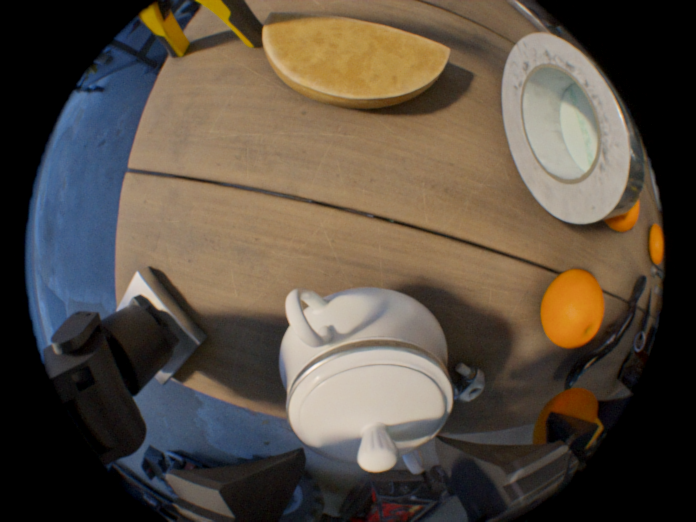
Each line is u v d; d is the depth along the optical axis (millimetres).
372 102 157
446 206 190
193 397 1120
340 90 149
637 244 201
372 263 196
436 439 118
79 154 862
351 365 113
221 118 174
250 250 192
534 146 152
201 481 59
